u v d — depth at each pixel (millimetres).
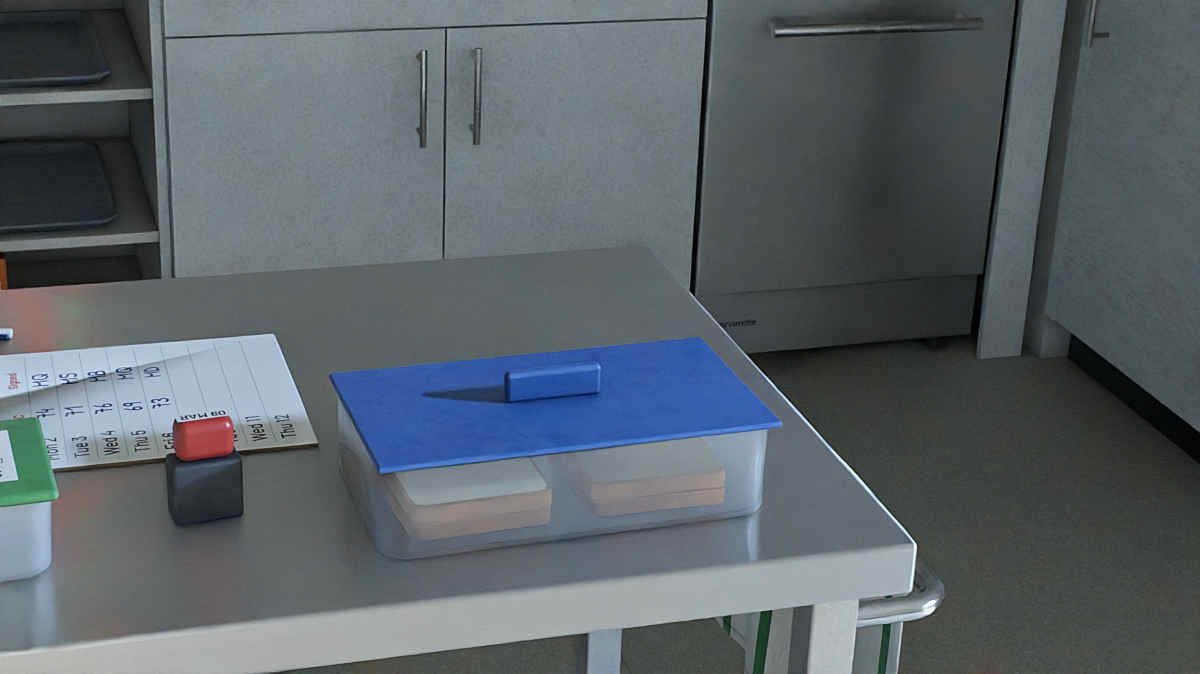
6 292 1768
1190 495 3496
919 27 3622
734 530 1424
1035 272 4007
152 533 1387
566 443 1369
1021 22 3741
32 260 3958
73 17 3709
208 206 3424
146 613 1291
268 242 3480
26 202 3545
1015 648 3014
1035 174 3875
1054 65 3796
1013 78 3785
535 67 3499
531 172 3571
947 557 3261
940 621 3077
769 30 3606
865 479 3503
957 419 3741
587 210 3631
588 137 3577
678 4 3531
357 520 1415
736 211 3726
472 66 3465
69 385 1589
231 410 1559
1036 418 3759
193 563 1352
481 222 3580
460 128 3502
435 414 1402
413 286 1818
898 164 3787
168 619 1286
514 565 1366
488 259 1887
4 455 1337
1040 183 3886
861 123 3731
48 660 1255
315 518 1415
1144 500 3472
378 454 1343
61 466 1463
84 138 3896
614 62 3537
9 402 1557
